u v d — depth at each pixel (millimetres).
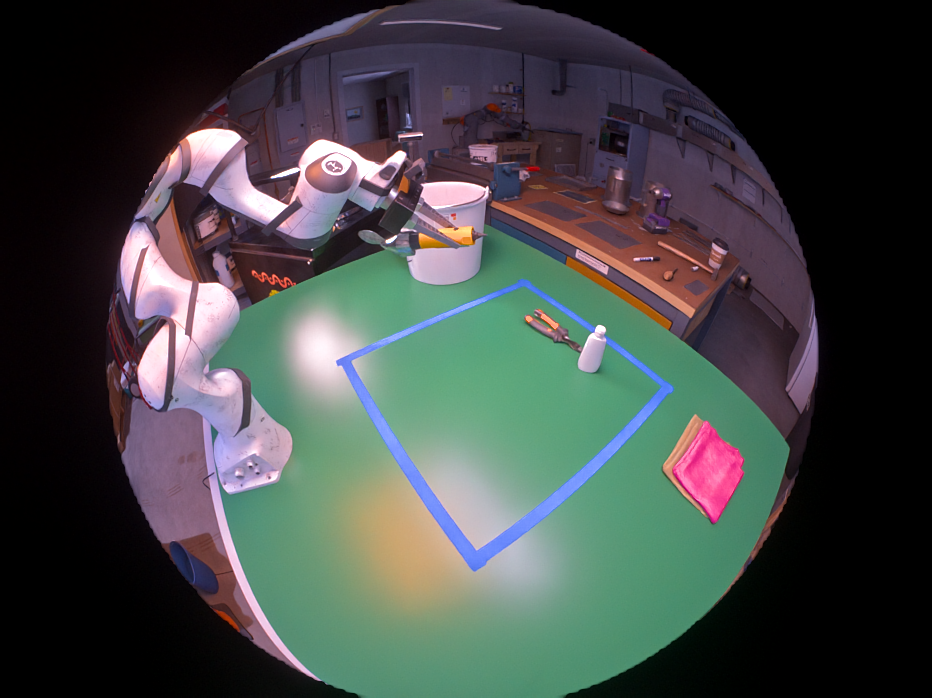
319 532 489
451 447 627
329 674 253
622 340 839
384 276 1106
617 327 880
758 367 1765
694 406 659
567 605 387
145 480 1119
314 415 683
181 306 343
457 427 661
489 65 3021
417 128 3279
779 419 1377
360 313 953
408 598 411
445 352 821
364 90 5732
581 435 633
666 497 507
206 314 377
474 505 538
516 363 787
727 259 1114
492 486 564
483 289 1024
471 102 3364
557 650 322
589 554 452
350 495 549
